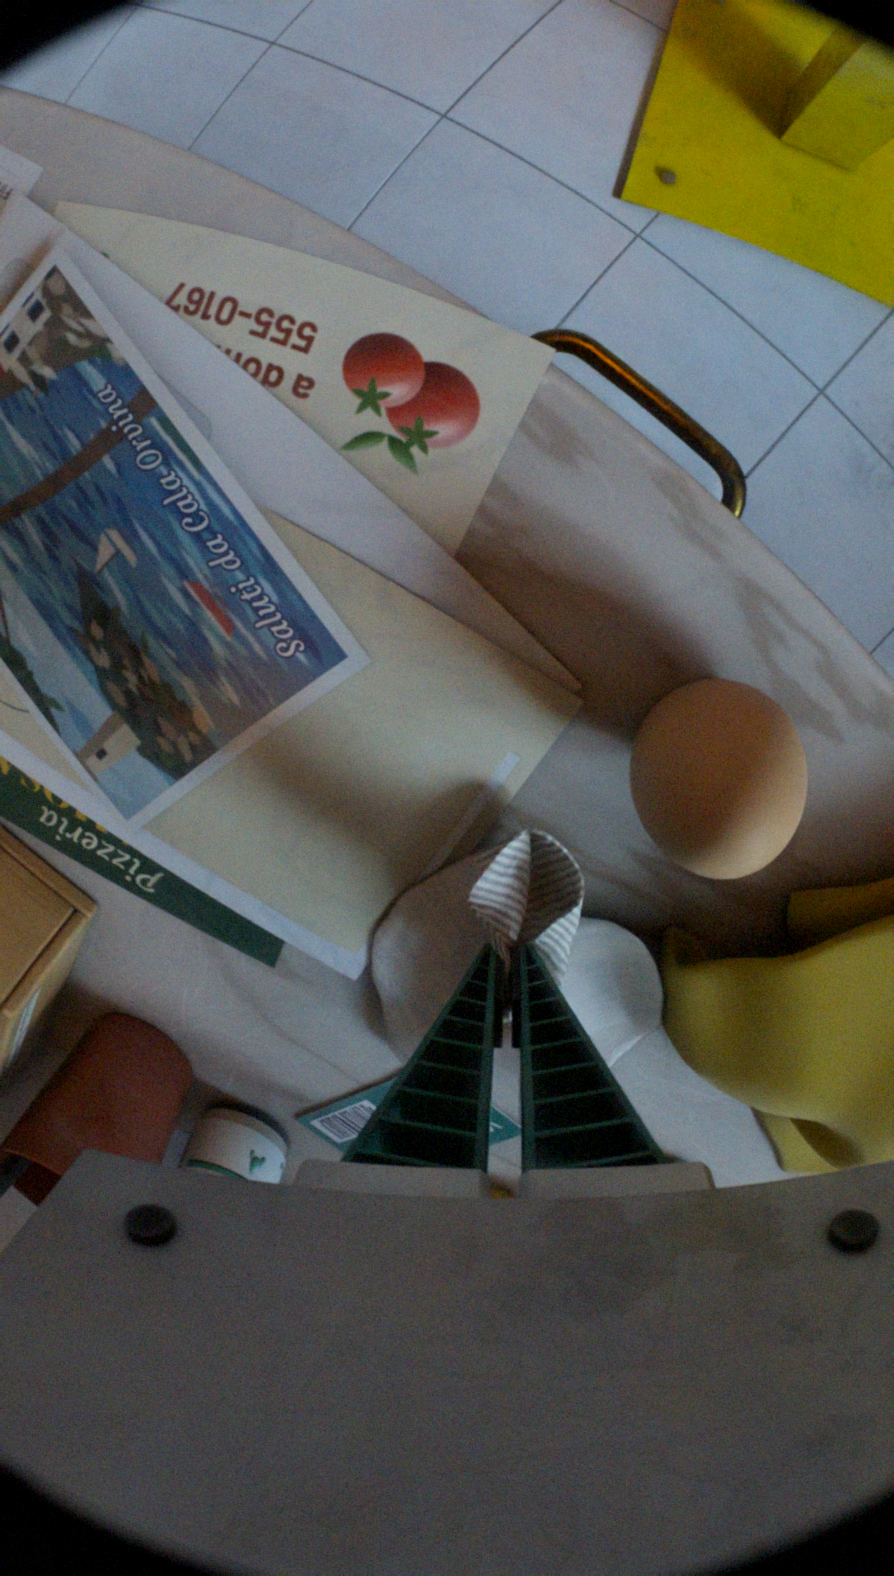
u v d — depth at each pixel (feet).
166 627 0.614
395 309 0.486
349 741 0.642
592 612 0.581
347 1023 0.852
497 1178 0.979
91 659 0.640
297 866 0.717
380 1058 0.875
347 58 2.074
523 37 1.953
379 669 0.607
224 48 2.040
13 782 0.762
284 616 0.594
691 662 0.587
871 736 0.589
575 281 2.537
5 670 0.661
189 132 2.295
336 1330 0.183
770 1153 0.881
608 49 1.935
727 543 0.537
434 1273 0.212
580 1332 0.182
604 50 1.941
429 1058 0.460
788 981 0.614
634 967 0.703
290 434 0.536
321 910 0.739
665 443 2.815
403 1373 0.166
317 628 0.595
